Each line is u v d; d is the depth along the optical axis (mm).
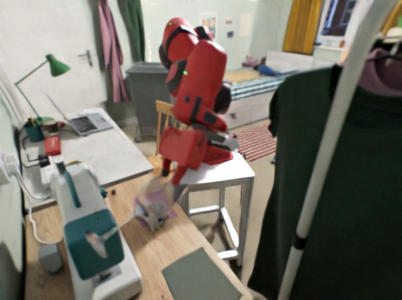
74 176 784
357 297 670
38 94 2771
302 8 3786
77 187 737
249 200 1352
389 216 519
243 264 1678
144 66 2911
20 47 2549
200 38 900
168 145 586
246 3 3858
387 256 566
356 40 381
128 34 3129
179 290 765
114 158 1423
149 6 3126
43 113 2873
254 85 3409
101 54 3060
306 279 780
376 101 502
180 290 765
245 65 4254
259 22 4144
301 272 784
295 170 672
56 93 2849
